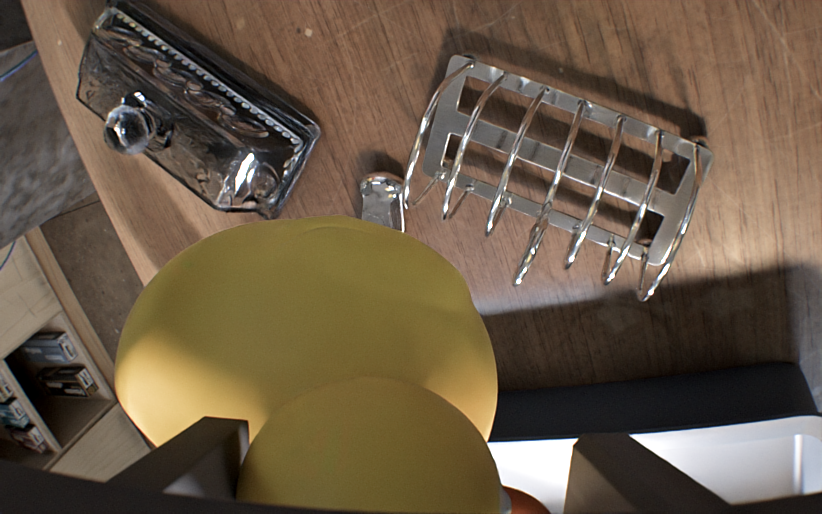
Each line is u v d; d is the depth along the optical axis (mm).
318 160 418
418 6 342
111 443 1916
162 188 486
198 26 399
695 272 359
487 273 414
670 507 60
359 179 414
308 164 423
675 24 296
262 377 104
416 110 375
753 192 322
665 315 380
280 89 402
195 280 109
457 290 121
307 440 77
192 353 105
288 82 397
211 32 398
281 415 85
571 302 401
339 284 110
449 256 418
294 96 400
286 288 109
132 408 109
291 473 74
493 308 426
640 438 334
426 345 111
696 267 357
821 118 287
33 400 2205
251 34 389
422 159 390
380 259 114
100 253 1770
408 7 344
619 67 319
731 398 346
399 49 359
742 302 356
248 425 96
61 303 1889
